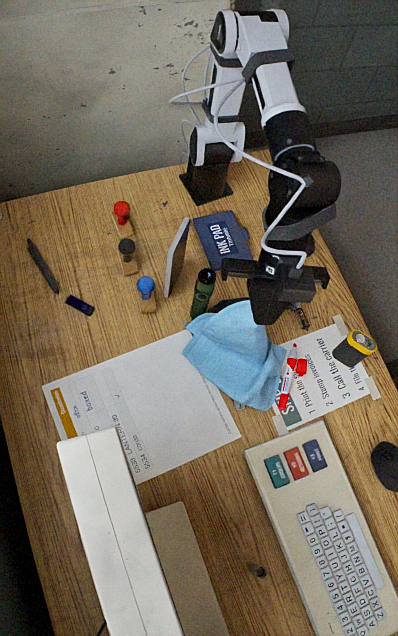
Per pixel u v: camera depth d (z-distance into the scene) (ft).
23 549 2.796
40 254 2.827
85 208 3.037
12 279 2.758
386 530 2.456
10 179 3.442
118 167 3.788
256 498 2.443
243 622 2.173
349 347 2.642
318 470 2.479
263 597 2.236
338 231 6.331
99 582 1.133
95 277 2.843
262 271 2.020
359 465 2.592
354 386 2.787
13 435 2.393
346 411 2.716
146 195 3.146
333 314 2.971
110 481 1.245
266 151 3.471
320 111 6.487
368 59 5.789
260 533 2.369
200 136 2.672
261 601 2.226
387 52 5.768
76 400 2.519
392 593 2.253
